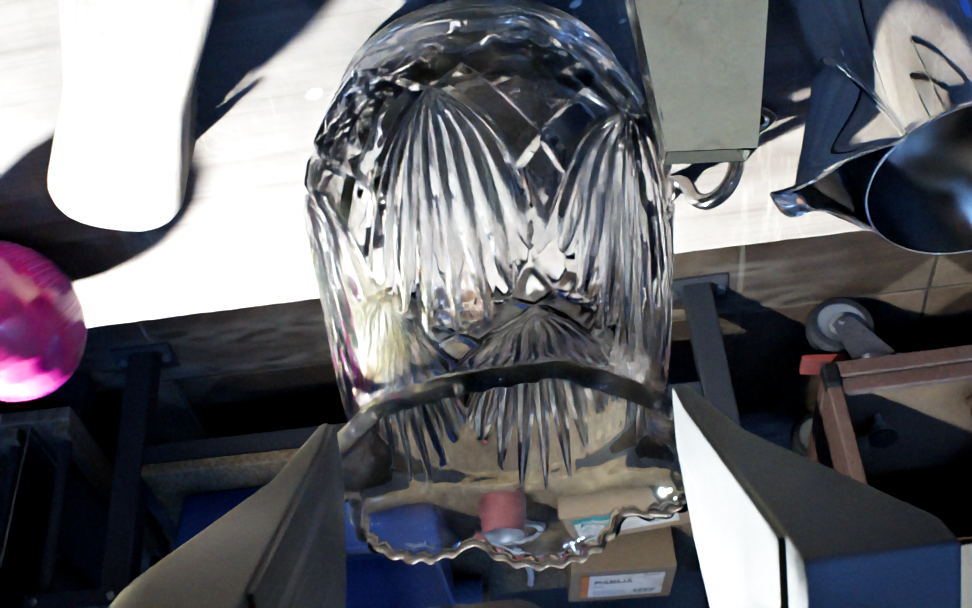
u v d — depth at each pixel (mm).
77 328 461
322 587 202
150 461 1715
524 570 1996
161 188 396
